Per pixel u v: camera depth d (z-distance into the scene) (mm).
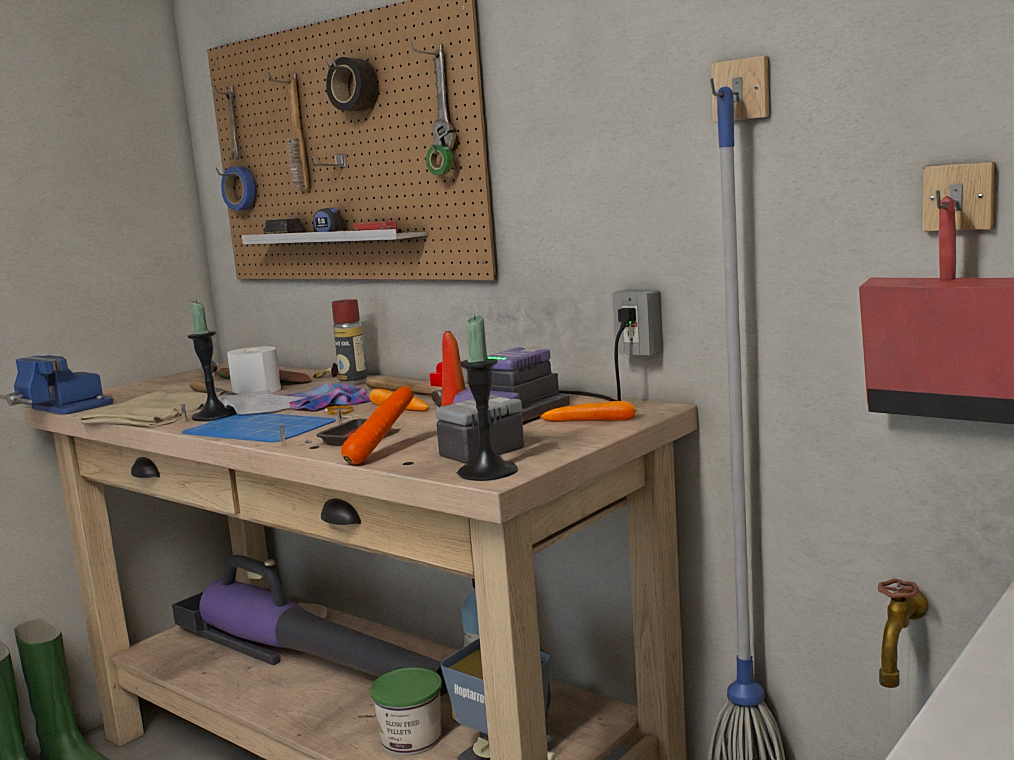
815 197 1685
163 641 2581
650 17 1809
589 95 1923
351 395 2172
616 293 1917
